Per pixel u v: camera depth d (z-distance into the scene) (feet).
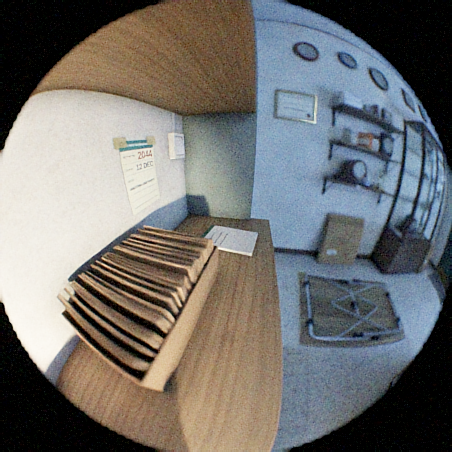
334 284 4.107
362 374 1.482
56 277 0.406
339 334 2.631
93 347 0.310
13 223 0.200
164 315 0.444
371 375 1.307
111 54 0.201
